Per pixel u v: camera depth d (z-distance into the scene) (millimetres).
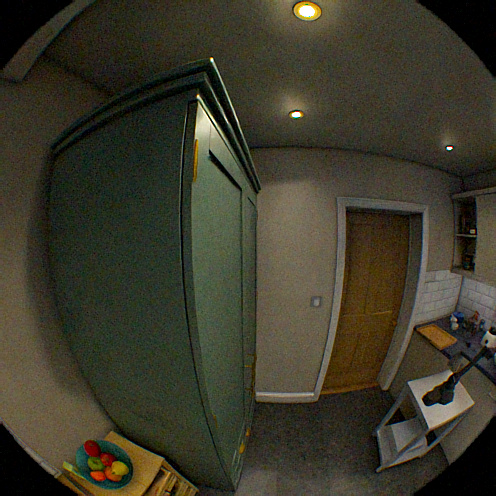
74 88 295
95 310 327
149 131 266
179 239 271
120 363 333
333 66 418
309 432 996
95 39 153
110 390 370
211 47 368
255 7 190
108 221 295
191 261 272
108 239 298
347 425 961
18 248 249
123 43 237
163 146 264
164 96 253
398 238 1344
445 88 214
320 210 1269
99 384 381
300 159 1258
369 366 1470
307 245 1307
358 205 1206
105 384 370
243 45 367
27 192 265
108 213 294
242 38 332
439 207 1049
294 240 1320
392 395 1104
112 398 378
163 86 235
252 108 788
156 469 257
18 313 219
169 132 260
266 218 1340
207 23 251
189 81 227
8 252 209
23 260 268
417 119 542
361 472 368
